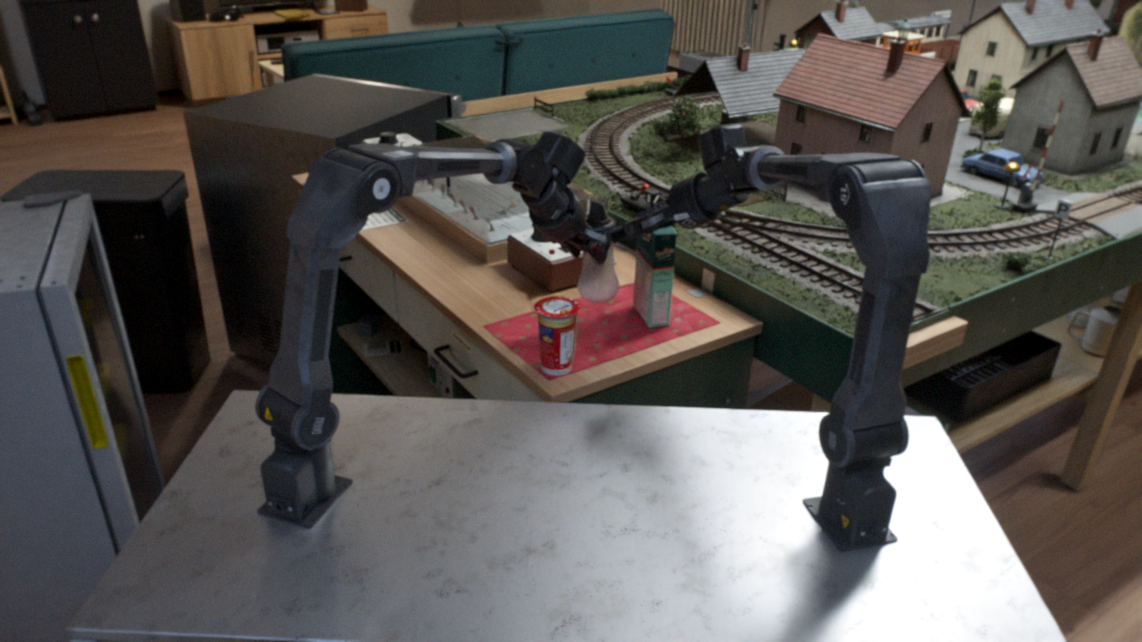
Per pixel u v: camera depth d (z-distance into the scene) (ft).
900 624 3.041
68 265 5.137
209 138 8.433
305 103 8.771
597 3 24.683
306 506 3.450
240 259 8.992
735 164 3.821
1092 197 6.379
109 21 17.444
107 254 8.258
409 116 8.658
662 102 8.723
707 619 3.046
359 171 3.129
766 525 3.479
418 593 3.131
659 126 7.822
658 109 8.481
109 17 17.416
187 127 8.502
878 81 6.060
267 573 3.205
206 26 18.248
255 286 9.070
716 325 5.005
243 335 9.510
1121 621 6.547
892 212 2.938
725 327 4.985
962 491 3.687
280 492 3.388
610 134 7.716
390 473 3.730
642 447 3.923
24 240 5.448
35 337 4.993
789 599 3.135
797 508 3.573
